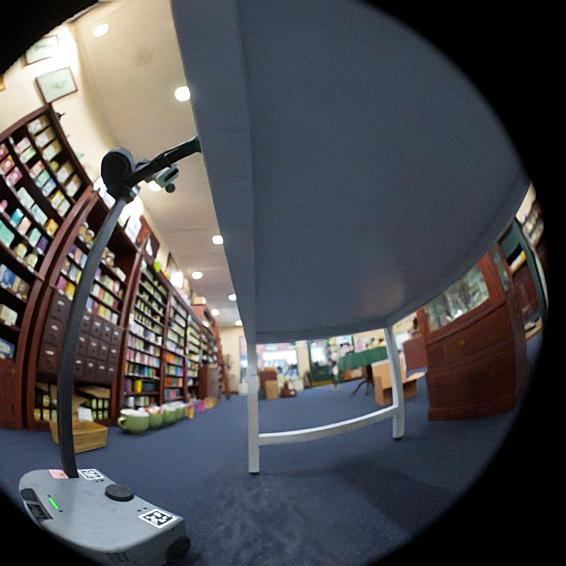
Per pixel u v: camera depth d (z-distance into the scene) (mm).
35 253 742
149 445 920
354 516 171
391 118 125
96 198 1246
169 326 2663
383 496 201
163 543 93
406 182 206
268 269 445
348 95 119
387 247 359
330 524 175
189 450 945
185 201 2639
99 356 1199
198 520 262
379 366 1842
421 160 161
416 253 369
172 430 1397
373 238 337
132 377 1901
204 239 3414
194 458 818
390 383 1677
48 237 843
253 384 847
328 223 312
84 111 990
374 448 597
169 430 1383
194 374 3653
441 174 164
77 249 1124
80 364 982
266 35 70
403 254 377
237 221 252
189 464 725
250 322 639
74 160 905
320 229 326
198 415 2286
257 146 198
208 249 3669
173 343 2805
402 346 4252
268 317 746
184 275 4466
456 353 515
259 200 275
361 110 132
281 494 419
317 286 524
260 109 154
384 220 289
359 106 128
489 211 158
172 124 1606
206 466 719
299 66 101
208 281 4758
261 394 4452
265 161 217
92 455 527
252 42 79
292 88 127
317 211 289
